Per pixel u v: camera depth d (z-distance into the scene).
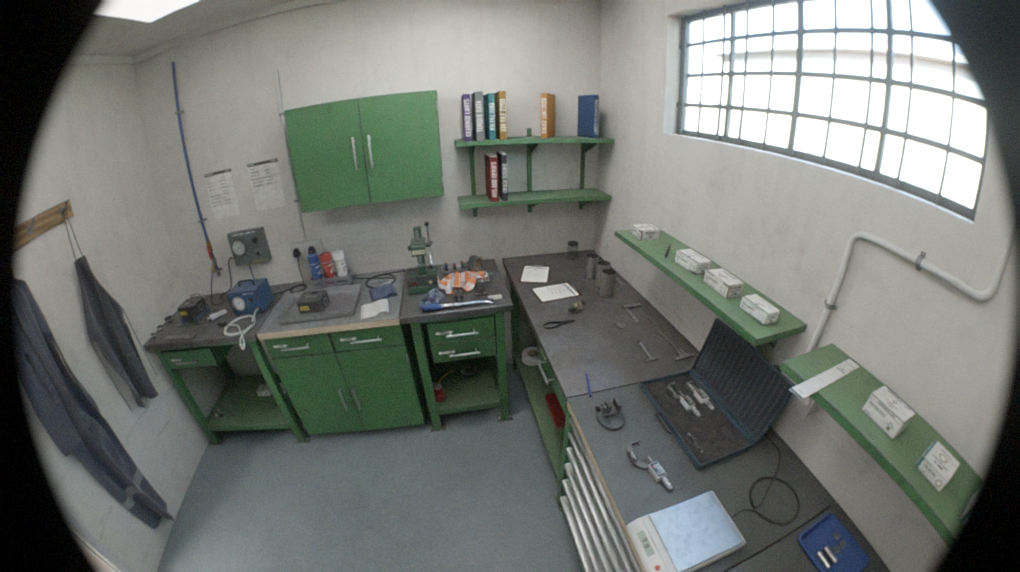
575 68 1.897
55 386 0.719
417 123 1.665
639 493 0.876
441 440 2.122
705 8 1.057
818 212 0.792
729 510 0.785
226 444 1.922
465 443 2.104
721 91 1.132
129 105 1.241
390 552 1.451
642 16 1.393
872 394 0.537
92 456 0.865
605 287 1.843
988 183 0.299
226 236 1.876
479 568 1.405
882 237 0.605
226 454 1.849
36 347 0.619
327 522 1.557
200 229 1.805
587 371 1.355
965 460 0.345
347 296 1.932
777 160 0.903
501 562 1.434
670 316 1.634
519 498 1.759
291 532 1.467
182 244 1.806
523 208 2.248
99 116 1.011
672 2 1.164
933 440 0.428
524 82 1.887
